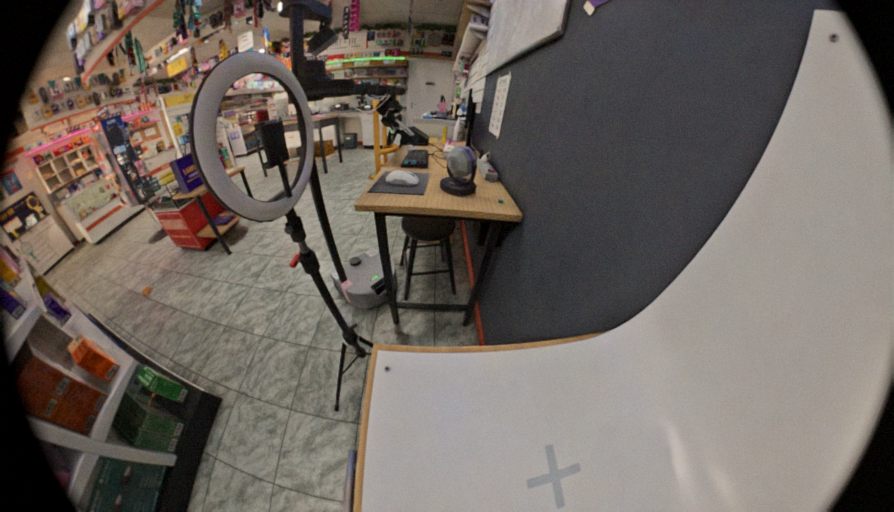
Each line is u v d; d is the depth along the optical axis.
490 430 0.139
